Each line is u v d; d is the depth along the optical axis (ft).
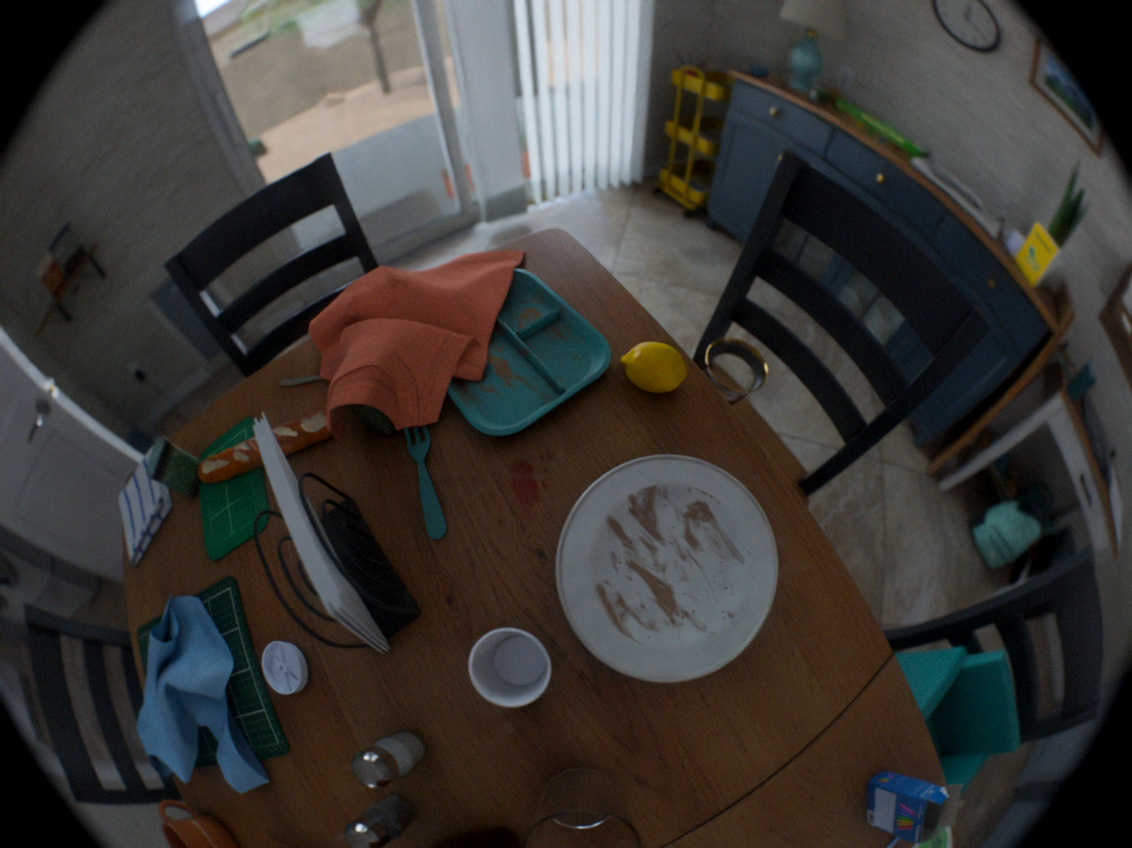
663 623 1.010
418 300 1.400
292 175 1.596
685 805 0.741
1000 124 1.170
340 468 1.303
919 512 3.397
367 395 1.126
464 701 0.939
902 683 0.804
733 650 0.922
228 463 1.232
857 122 2.749
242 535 1.169
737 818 0.688
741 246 5.594
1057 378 1.597
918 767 0.591
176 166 2.327
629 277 5.225
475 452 1.315
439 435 1.351
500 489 1.250
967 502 3.335
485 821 0.740
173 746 0.548
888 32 1.701
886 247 1.227
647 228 5.801
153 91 1.294
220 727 0.774
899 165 2.308
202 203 2.977
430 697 0.942
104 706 0.631
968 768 0.588
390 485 1.268
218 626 0.987
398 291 1.352
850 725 0.779
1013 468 2.827
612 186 6.500
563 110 4.557
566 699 0.940
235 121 2.524
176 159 2.259
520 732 0.894
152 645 0.685
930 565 3.068
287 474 0.805
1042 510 1.941
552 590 1.096
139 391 3.950
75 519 1.745
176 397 4.599
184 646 0.873
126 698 2.151
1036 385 2.191
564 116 4.629
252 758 0.742
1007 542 2.419
